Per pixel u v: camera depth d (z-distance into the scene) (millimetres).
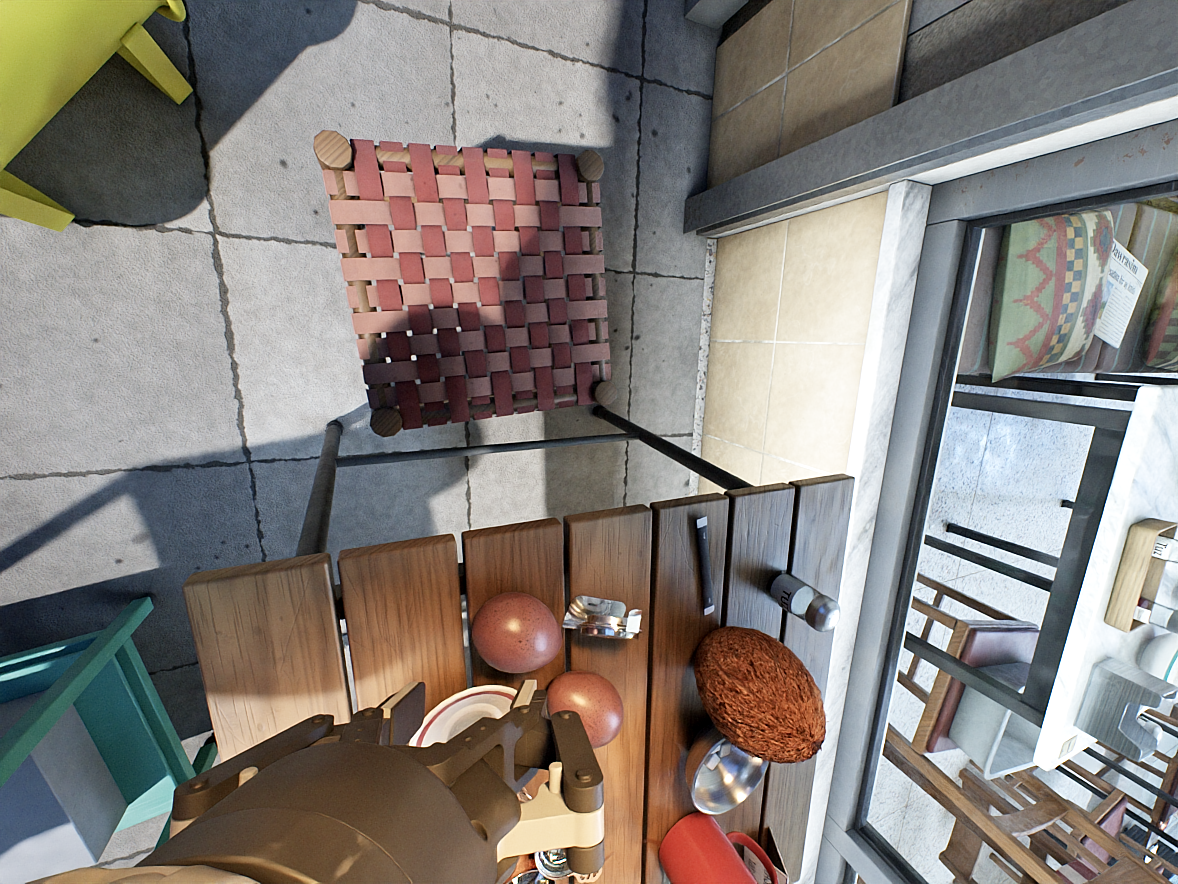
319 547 456
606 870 526
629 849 533
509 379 646
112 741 778
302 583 334
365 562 349
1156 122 535
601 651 456
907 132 654
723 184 1008
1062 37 502
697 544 475
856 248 847
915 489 836
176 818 145
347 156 514
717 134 1102
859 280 846
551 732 194
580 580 428
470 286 605
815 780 1001
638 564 451
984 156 643
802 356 974
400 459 761
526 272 628
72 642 745
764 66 958
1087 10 536
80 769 729
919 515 837
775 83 935
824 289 914
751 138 1004
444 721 397
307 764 114
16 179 675
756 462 1119
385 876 92
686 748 534
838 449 910
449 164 565
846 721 977
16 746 551
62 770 698
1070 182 606
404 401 598
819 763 993
